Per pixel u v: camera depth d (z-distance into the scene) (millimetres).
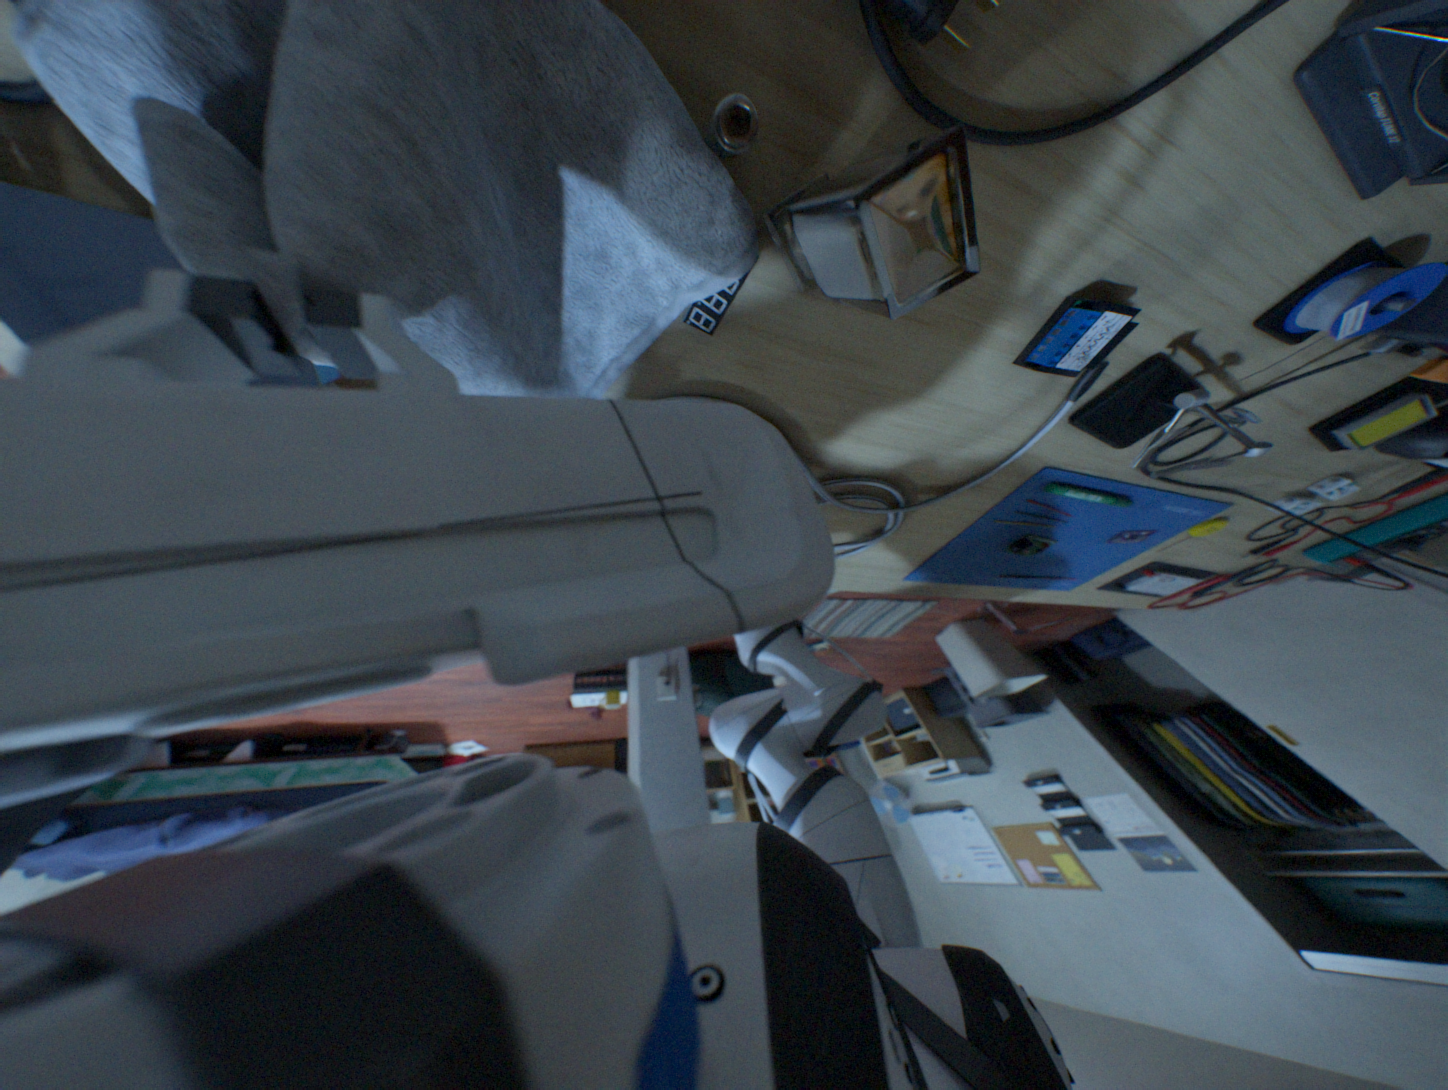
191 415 59
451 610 59
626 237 181
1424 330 267
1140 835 2400
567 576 70
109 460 54
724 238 178
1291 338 292
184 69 108
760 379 271
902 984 294
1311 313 268
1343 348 314
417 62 104
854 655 2782
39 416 53
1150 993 2268
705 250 183
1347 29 165
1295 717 1975
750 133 141
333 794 2331
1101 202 213
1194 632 2335
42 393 55
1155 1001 2246
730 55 157
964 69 168
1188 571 628
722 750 552
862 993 83
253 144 128
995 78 171
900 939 360
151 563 52
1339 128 196
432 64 107
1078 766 2729
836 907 104
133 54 103
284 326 85
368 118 97
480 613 60
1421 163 206
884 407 303
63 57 102
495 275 143
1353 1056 1704
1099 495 413
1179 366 307
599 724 3365
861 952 92
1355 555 585
